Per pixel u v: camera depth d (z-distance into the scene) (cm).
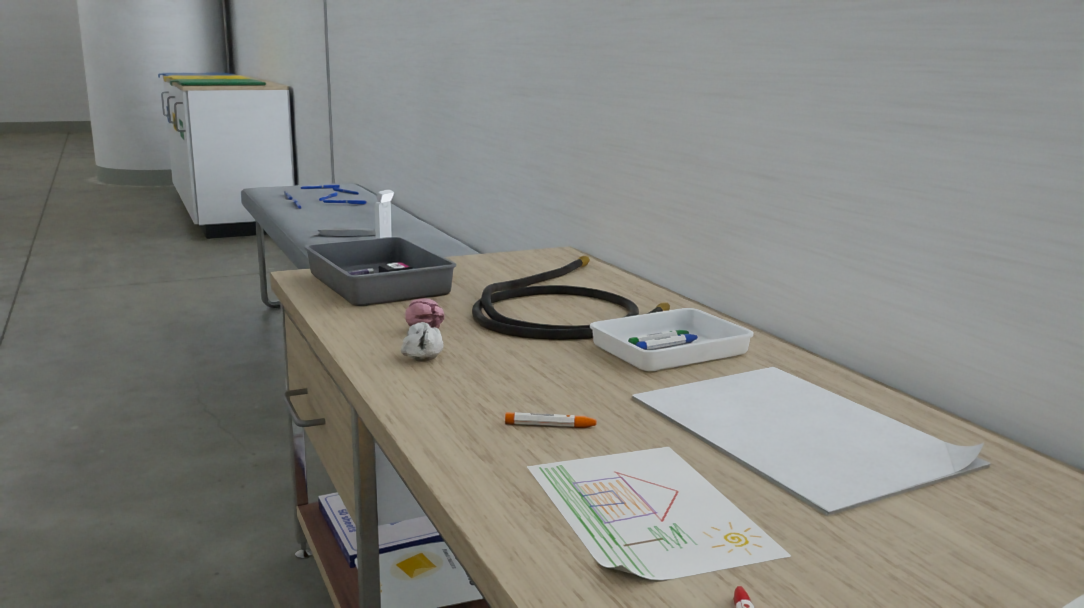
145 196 554.4
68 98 925.6
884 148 106.8
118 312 317.4
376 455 116.3
